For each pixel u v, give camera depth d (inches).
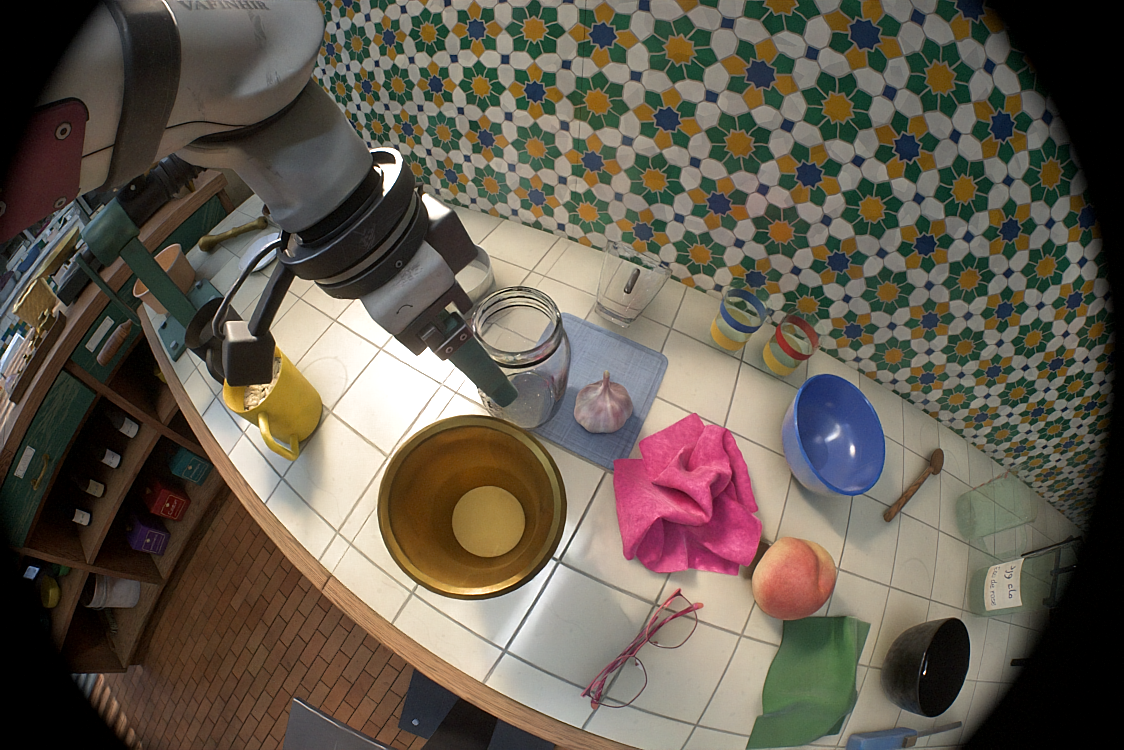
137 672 18.51
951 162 6.32
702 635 9.93
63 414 13.51
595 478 13.47
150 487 28.71
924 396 13.63
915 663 5.54
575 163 16.44
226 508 38.24
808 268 13.87
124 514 28.53
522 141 16.73
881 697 6.57
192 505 33.75
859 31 5.55
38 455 10.48
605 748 7.66
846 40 6.10
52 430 12.24
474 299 16.84
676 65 10.36
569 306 18.03
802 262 13.86
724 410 14.91
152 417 24.87
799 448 11.25
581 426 14.54
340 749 7.68
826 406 13.76
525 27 11.45
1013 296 6.86
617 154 14.96
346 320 17.69
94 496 19.79
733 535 11.48
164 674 20.57
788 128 9.95
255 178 3.64
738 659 9.20
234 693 23.05
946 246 8.45
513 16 11.15
